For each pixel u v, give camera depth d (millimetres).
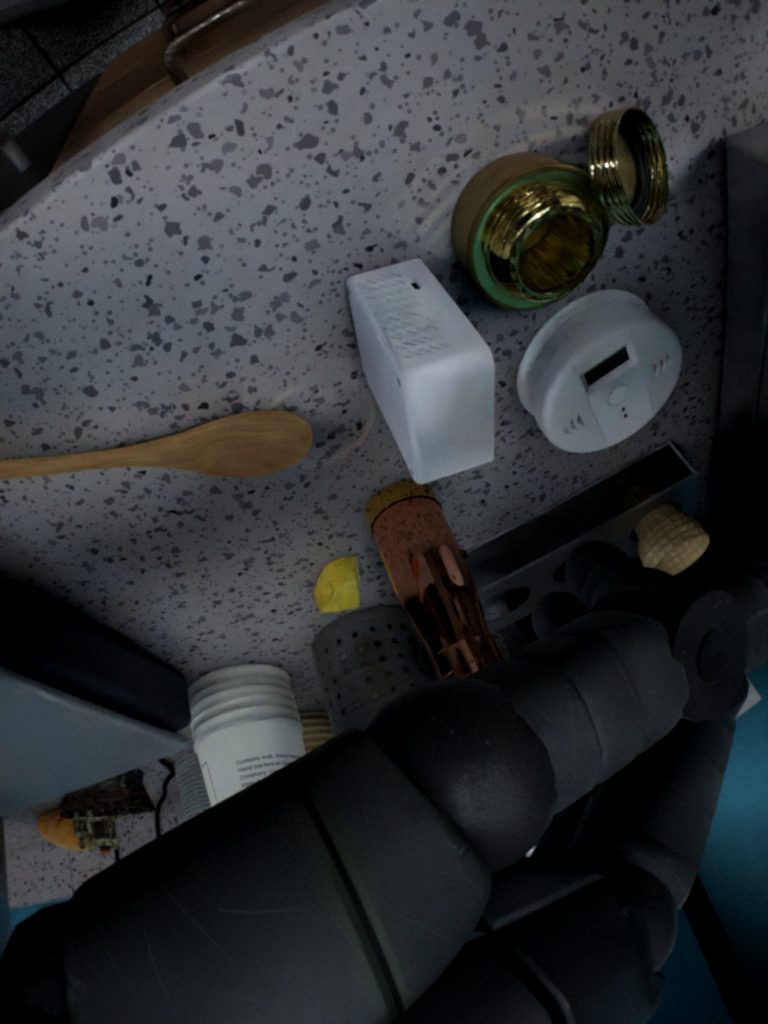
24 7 546
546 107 233
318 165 230
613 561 119
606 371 324
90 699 364
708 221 303
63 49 774
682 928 456
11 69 765
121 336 259
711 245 317
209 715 484
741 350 347
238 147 214
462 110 227
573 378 316
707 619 67
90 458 287
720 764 73
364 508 402
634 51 219
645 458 457
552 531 493
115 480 320
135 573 381
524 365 345
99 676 364
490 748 53
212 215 232
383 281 261
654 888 56
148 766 635
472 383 225
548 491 453
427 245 272
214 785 452
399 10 189
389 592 491
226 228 238
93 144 219
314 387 316
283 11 363
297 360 300
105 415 287
